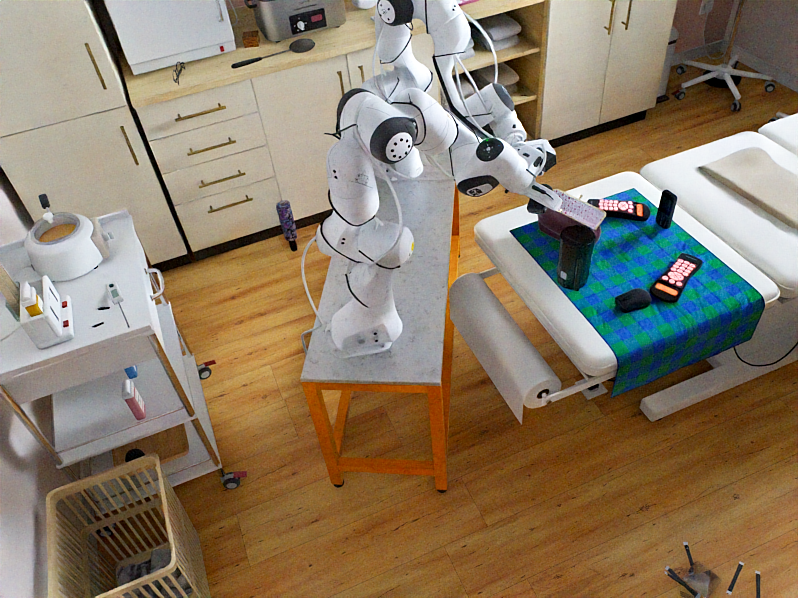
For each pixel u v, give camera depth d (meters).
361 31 2.779
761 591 1.920
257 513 2.220
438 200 2.372
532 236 2.140
